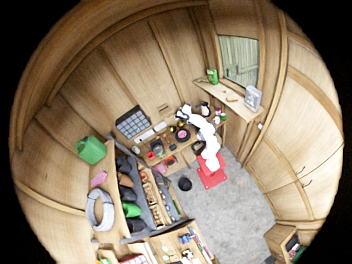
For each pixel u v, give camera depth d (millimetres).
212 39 807
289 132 589
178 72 1253
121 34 621
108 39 595
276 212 992
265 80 607
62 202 370
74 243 225
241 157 1840
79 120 991
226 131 1976
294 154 579
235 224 1381
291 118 512
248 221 1308
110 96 1103
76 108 932
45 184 280
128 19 374
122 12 244
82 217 474
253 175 1583
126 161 1049
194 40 954
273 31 188
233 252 1030
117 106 1243
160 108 1498
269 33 234
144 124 1401
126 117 1241
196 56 1146
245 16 260
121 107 1281
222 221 1510
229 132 1875
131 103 1310
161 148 1518
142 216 818
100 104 1100
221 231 1400
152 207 1161
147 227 746
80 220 435
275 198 1035
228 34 579
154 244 927
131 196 834
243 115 823
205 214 1697
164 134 1806
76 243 241
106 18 211
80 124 993
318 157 255
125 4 163
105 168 758
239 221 1384
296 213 494
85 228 425
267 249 706
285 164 730
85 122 1113
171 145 1612
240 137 1575
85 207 572
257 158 1320
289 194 697
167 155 1601
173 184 2236
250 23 291
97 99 1034
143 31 694
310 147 352
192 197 1965
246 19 282
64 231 223
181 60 1135
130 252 613
